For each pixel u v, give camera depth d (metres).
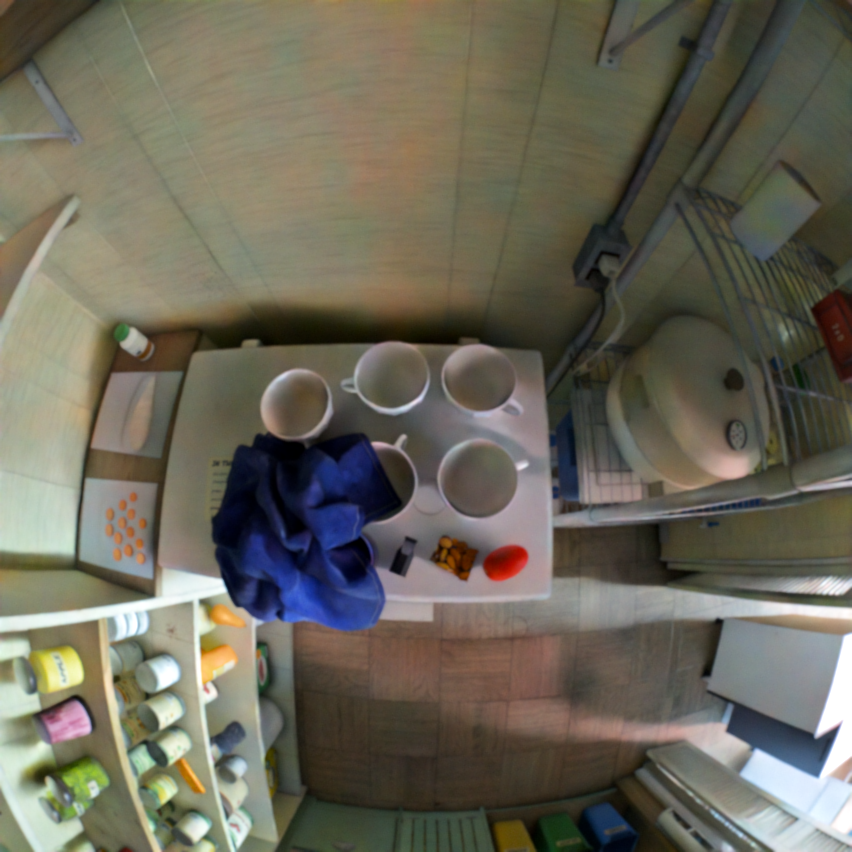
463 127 0.303
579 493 0.800
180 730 0.558
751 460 0.456
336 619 0.511
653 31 0.134
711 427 0.458
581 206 0.399
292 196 0.397
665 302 0.573
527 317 0.687
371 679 1.284
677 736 1.144
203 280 0.550
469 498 0.554
